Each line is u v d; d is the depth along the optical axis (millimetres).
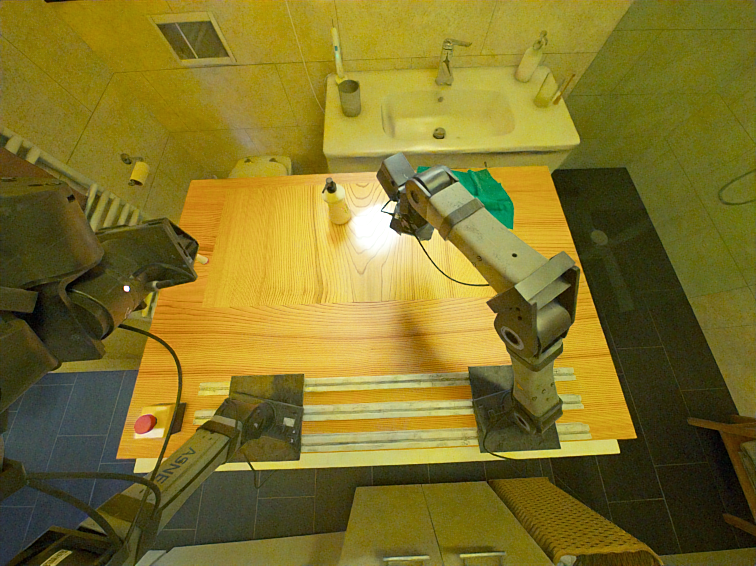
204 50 958
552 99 992
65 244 165
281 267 742
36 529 1211
